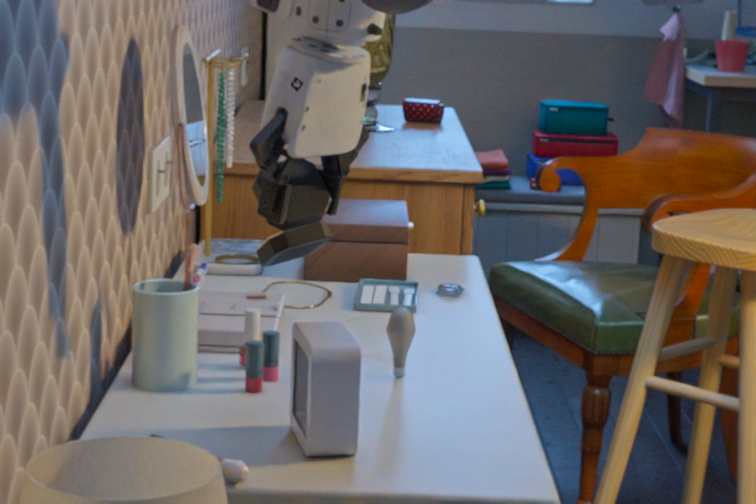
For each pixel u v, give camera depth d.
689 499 3.281
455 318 2.061
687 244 2.797
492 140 5.512
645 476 3.762
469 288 2.243
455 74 5.465
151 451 1.237
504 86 5.474
